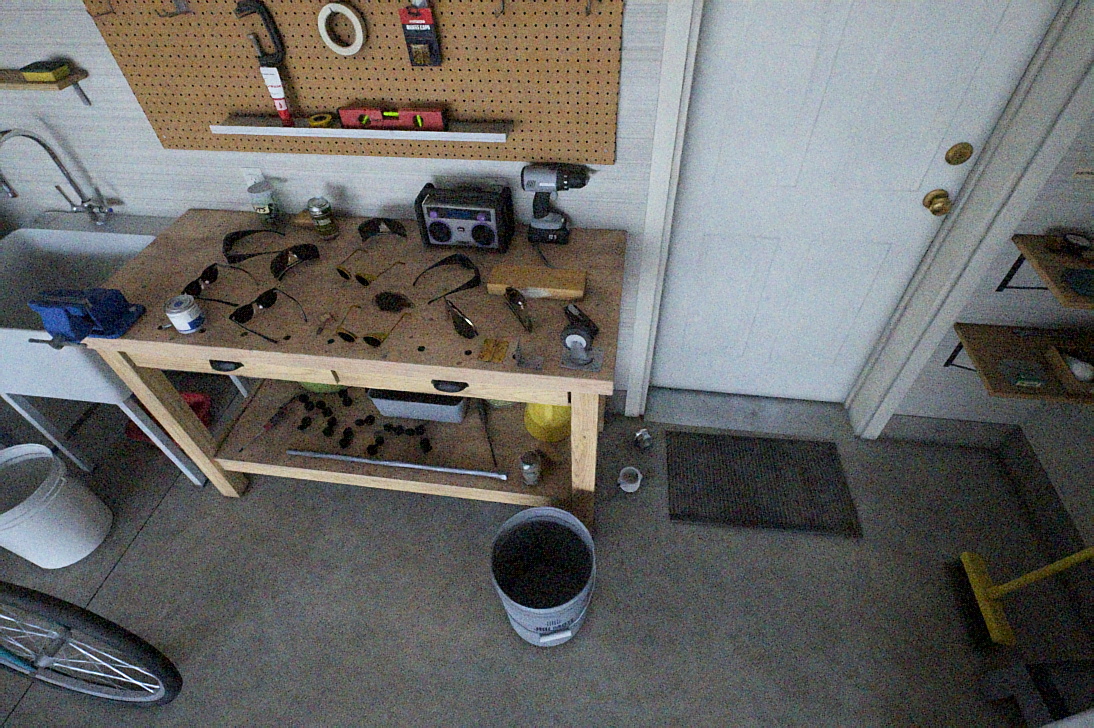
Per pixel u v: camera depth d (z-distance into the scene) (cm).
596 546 193.8
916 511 198.5
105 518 203.7
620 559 190.2
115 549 199.8
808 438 222.2
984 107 145.8
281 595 185.9
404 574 189.3
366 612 180.9
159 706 164.1
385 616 179.8
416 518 203.9
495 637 174.1
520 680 165.4
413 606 181.7
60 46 155.8
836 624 173.1
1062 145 134.1
